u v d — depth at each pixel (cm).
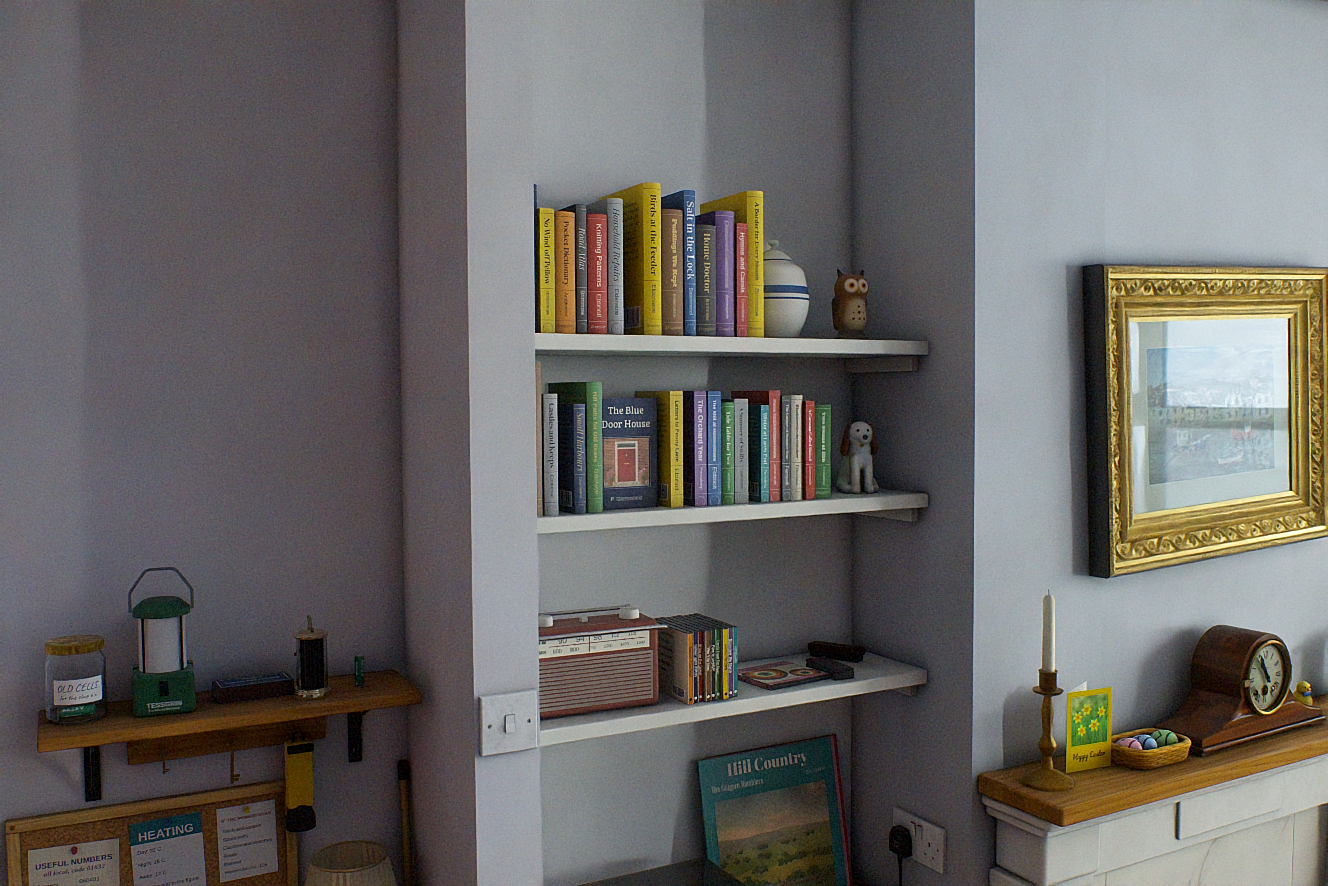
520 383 163.6
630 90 210.2
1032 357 211.4
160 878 174.9
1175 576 232.8
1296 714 230.6
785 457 202.8
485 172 160.0
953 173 208.1
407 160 185.0
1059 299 214.2
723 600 223.4
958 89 206.3
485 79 159.6
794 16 226.8
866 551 233.5
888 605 227.7
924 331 216.3
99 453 170.2
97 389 169.7
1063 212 214.0
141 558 173.4
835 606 236.4
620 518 185.3
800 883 225.7
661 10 212.6
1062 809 190.5
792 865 225.5
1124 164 221.6
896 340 211.5
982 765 208.8
